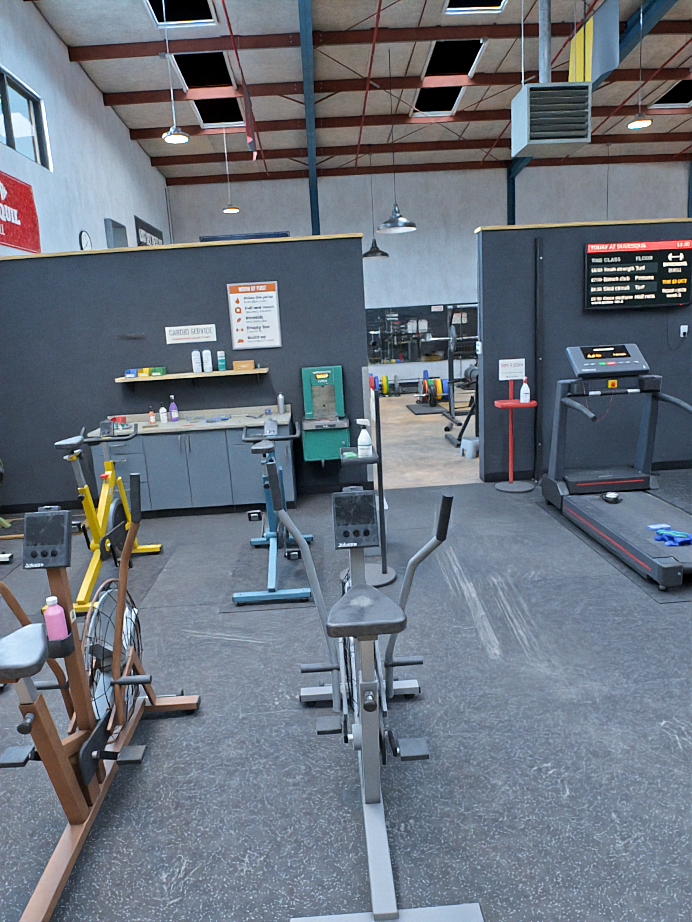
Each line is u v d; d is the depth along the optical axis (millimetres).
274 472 2166
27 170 7855
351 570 2107
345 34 9524
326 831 2127
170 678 3155
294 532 2231
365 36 9540
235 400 6275
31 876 1994
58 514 2039
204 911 1844
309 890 1899
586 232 6035
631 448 6542
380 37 9551
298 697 2930
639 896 1799
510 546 4695
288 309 6096
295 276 6029
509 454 6318
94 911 1859
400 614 1687
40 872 2009
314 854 2034
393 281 16391
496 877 1903
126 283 5983
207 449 5794
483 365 6289
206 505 5913
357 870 1962
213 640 3527
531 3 8931
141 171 13297
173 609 3958
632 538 4113
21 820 2241
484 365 6289
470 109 12622
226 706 2891
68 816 2073
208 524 5690
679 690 2786
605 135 14371
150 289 6004
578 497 5103
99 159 10637
